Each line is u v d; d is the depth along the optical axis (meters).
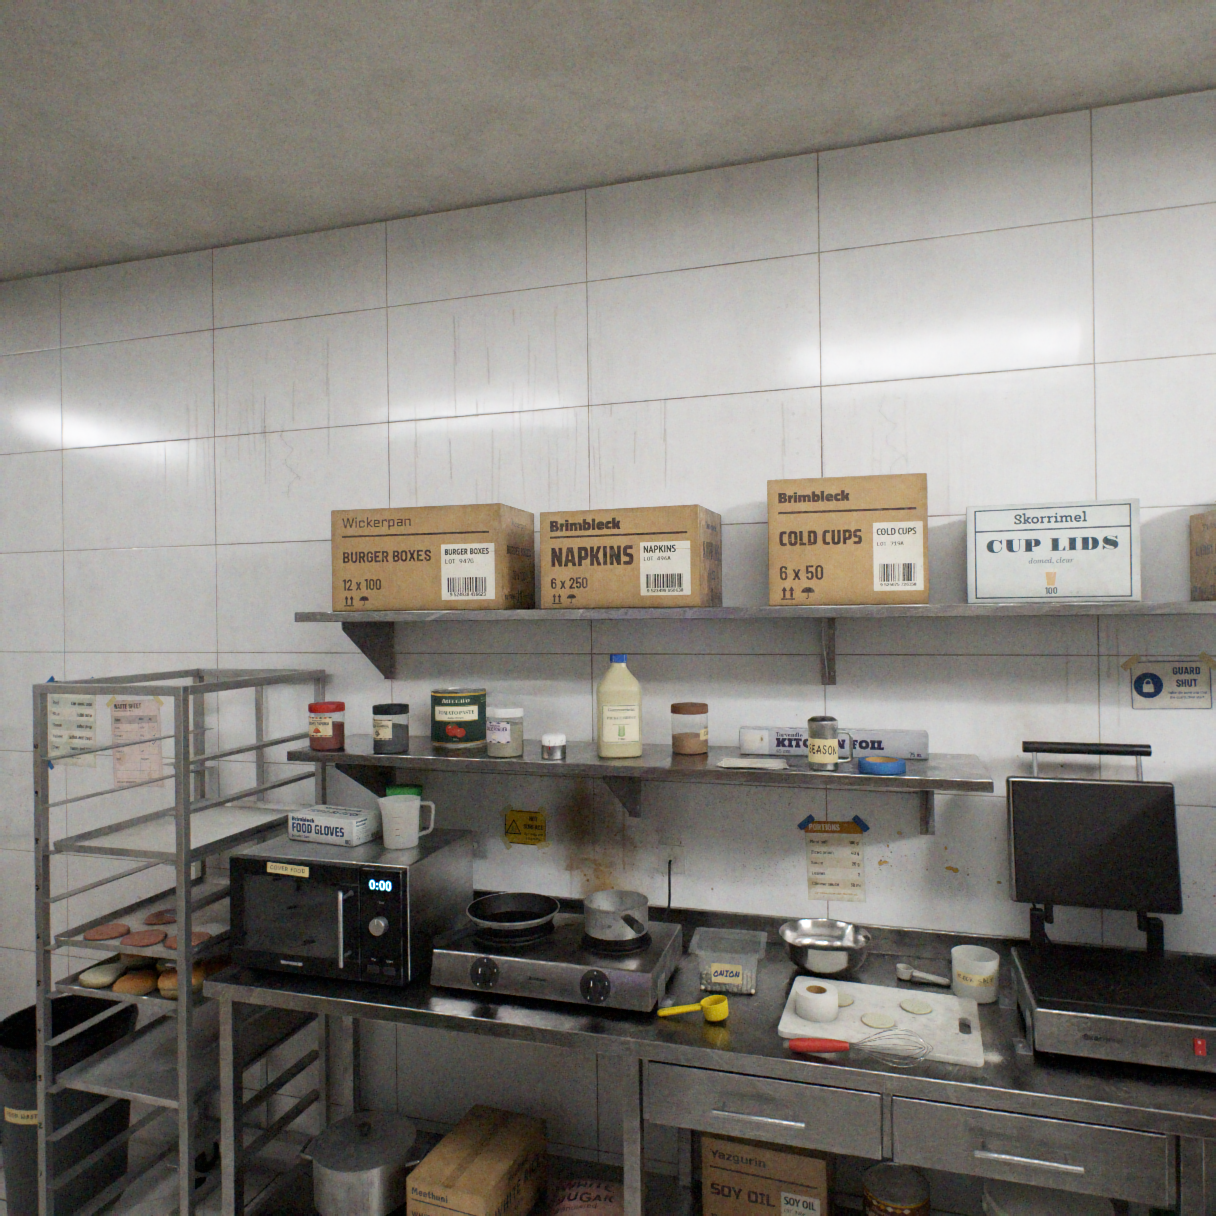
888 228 2.285
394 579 2.386
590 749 2.378
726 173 2.408
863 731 2.198
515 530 2.415
